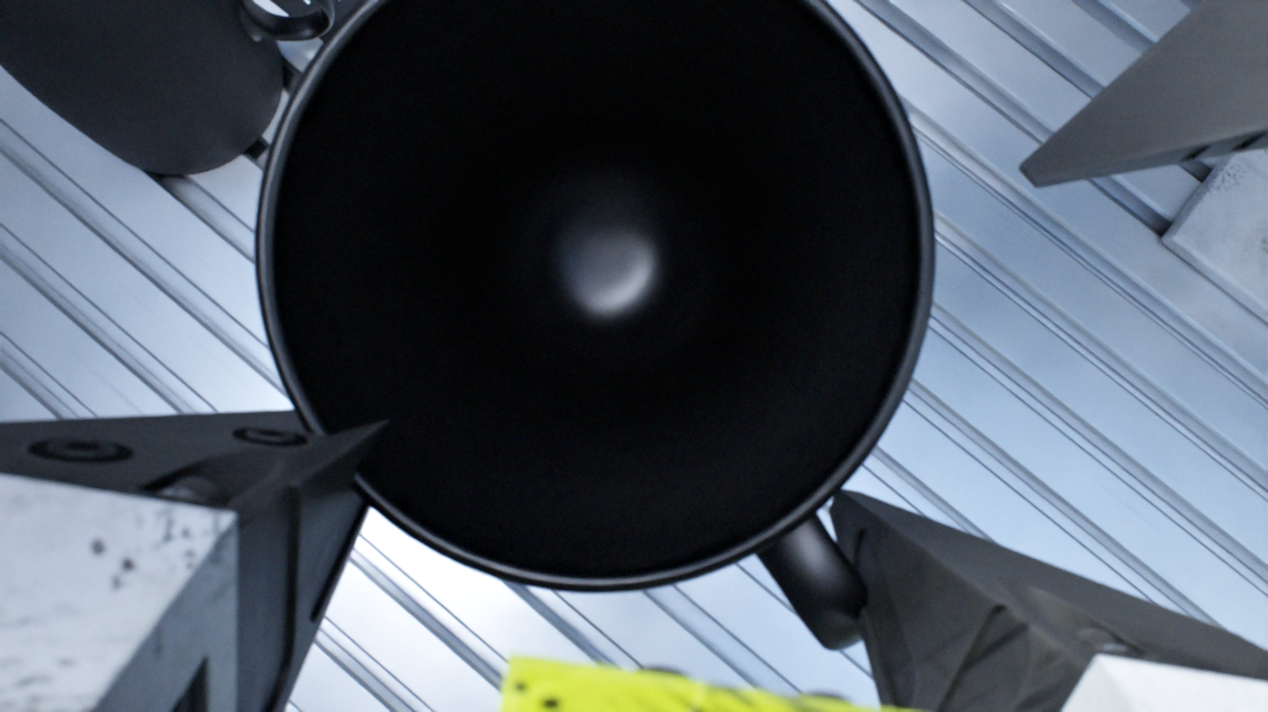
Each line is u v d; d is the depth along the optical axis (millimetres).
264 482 76
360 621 308
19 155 340
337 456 91
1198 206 331
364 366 118
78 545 56
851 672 311
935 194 337
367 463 104
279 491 74
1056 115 344
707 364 173
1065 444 325
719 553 103
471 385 153
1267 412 329
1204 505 323
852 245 120
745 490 116
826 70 103
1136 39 356
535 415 161
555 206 192
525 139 167
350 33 94
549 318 194
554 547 110
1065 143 116
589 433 159
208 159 321
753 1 101
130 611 52
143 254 336
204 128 304
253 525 66
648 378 183
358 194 119
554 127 168
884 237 108
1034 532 320
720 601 313
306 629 91
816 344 130
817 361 127
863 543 122
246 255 326
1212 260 328
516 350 180
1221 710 66
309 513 83
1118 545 321
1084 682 70
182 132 299
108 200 327
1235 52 101
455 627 320
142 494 66
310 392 100
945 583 95
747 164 155
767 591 314
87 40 249
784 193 145
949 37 347
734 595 313
